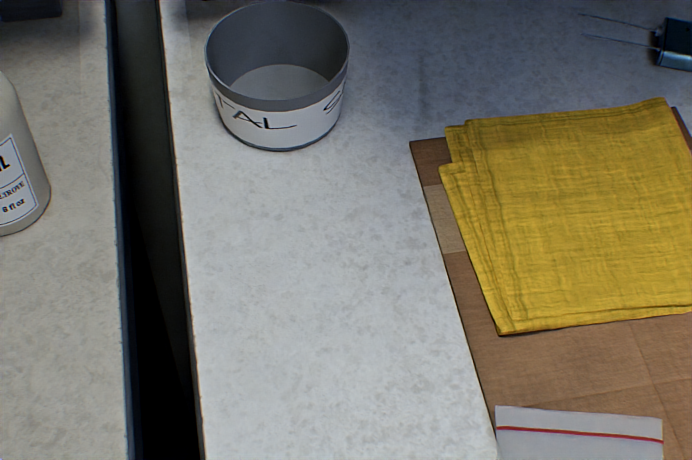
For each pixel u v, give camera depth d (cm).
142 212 88.8
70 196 55.4
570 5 66.1
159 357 95.4
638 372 48.7
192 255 53.1
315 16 58.6
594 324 50.4
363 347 49.8
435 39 63.8
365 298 51.6
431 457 46.2
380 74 61.8
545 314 49.8
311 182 56.3
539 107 60.3
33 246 53.2
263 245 53.6
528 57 62.9
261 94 60.2
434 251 53.5
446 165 56.5
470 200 54.9
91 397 47.8
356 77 61.5
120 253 53.3
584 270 51.9
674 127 57.5
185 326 104.7
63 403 47.6
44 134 58.2
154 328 91.3
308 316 50.8
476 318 50.5
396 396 48.1
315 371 48.9
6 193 51.1
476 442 46.8
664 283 51.4
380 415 47.5
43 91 60.3
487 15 65.3
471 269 52.3
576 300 50.4
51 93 60.2
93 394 47.9
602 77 62.0
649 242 53.1
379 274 52.5
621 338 49.9
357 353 49.6
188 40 63.4
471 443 46.7
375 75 61.7
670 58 61.7
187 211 54.9
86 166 56.7
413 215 55.0
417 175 56.8
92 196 55.4
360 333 50.3
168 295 99.7
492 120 58.7
